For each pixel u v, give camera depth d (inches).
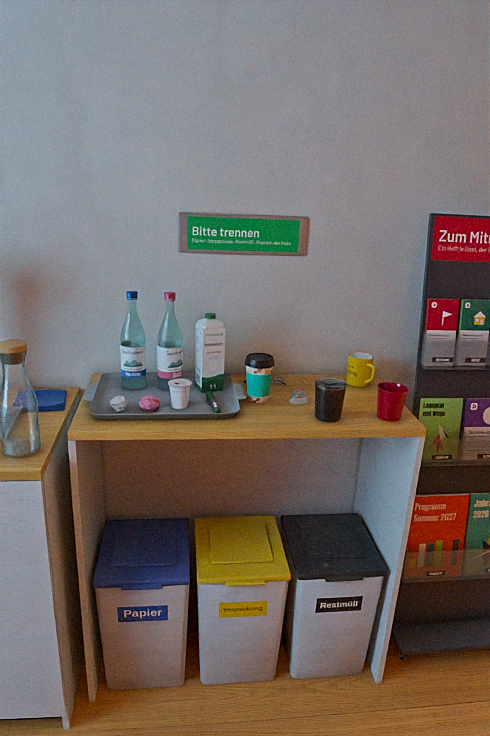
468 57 63.88
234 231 67.44
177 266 68.29
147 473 76.96
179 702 68.52
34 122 61.09
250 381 63.93
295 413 62.31
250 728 65.61
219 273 69.17
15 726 64.15
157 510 79.13
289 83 62.74
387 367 76.13
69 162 62.91
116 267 67.48
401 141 66.28
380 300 72.76
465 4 61.91
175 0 58.66
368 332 74.08
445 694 71.11
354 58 62.60
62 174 63.25
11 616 56.91
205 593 65.40
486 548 76.19
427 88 64.56
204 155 64.33
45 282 67.10
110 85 60.73
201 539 71.55
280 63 61.93
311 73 62.64
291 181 66.43
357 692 71.01
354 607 68.88
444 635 75.71
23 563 54.91
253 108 63.21
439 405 71.26
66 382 71.64
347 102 64.12
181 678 70.30
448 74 64.29
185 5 58.93
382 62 63.07
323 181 66.85
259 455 78.00
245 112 63.26
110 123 62.03
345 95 63.84
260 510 81.10
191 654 75.69
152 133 62.89
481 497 74.47
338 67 62.74
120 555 67.34
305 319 72.47
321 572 66.52
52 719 65.33
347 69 62.91
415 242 70.67
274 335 72.72
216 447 76.81
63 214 64.73
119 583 63.39
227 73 61.67
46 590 56.30
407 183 68.05
